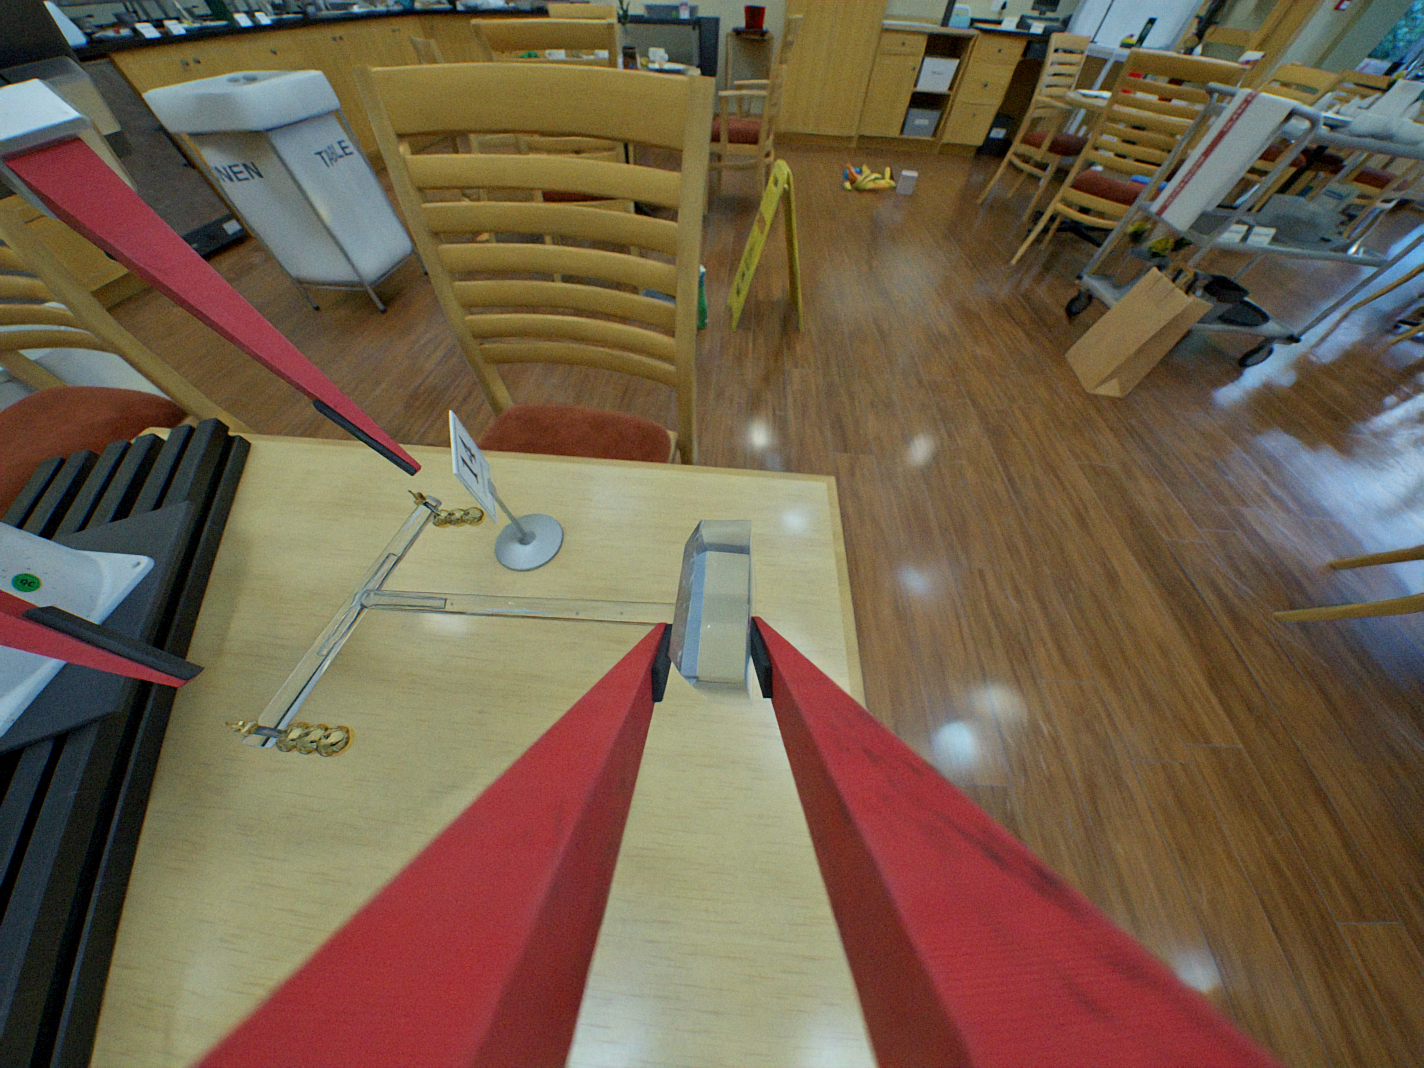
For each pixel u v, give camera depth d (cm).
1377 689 94.2
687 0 362.1
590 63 132.3
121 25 193.5
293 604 30.1
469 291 67.0
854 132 395.9
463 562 32.7
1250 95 118.8
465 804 23.1
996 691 93.8
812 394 159.1
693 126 46.8
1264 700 92.8
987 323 197.0
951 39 366.9
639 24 377.5
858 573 112.0
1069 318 203.2
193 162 210.9
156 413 80.7
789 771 24.6
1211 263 258.5
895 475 134.3
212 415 86.9
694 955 19.6
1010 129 417.1
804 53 352.2
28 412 76.3
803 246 247.1
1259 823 78.1
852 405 155.6
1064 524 123.7
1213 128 129.5
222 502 34.4
